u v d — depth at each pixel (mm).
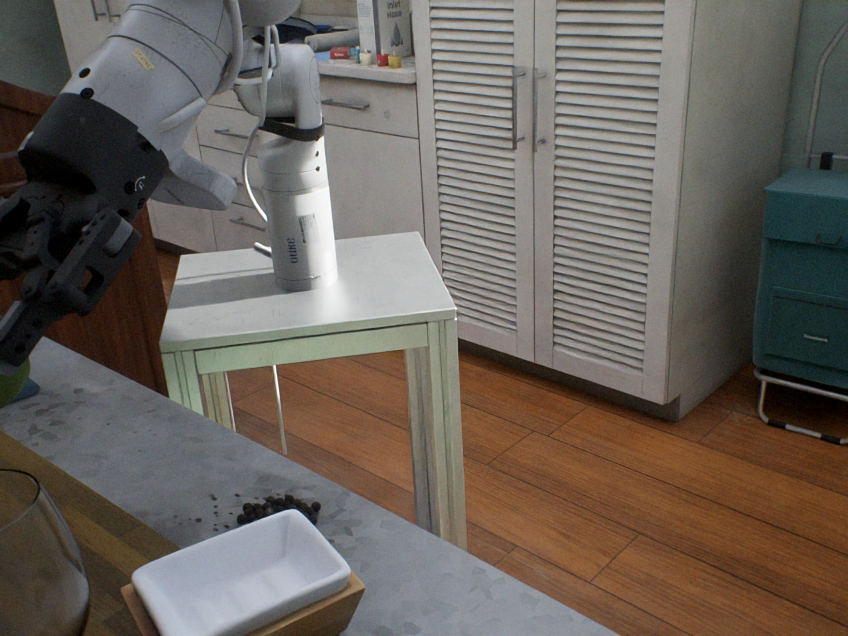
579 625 584
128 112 559
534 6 2175
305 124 1198
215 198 608
